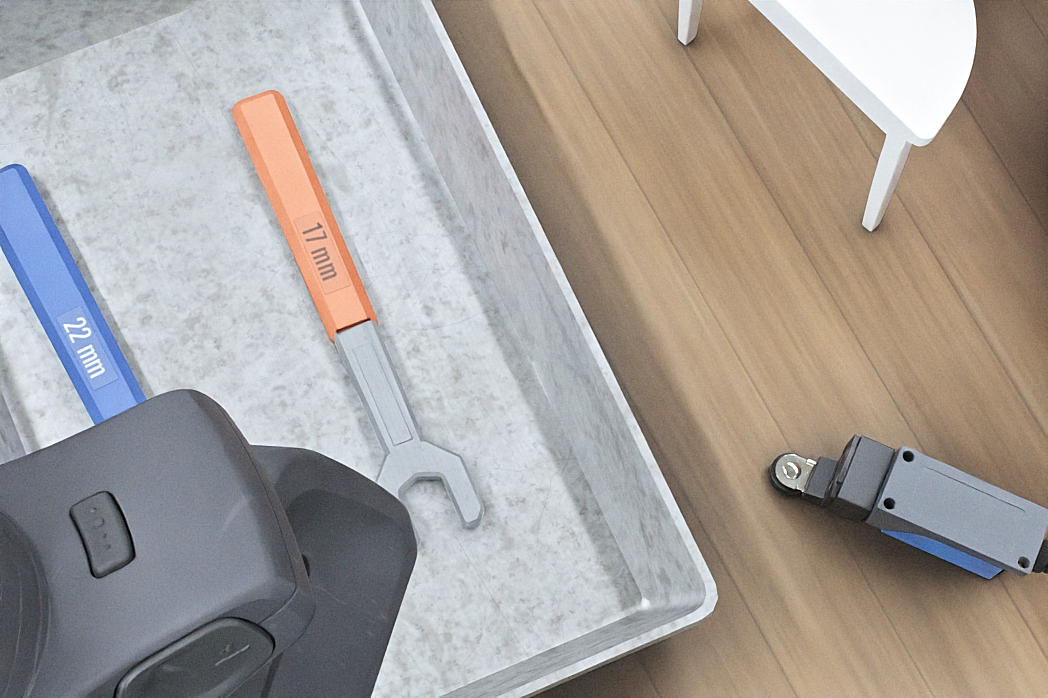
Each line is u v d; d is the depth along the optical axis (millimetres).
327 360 960
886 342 973
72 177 986
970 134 1006
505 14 1021
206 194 985
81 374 944
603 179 995
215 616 463
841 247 987
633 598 929
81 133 993
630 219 989
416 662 918
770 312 976
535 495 943
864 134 1005
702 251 985
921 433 959
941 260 986
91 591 472
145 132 994
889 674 925
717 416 960
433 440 950
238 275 972
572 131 1003
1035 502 950
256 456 502
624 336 971
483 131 953
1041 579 939
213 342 962
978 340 974
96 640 465
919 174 999
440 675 917
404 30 992
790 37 921
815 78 1014
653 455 954
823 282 981
